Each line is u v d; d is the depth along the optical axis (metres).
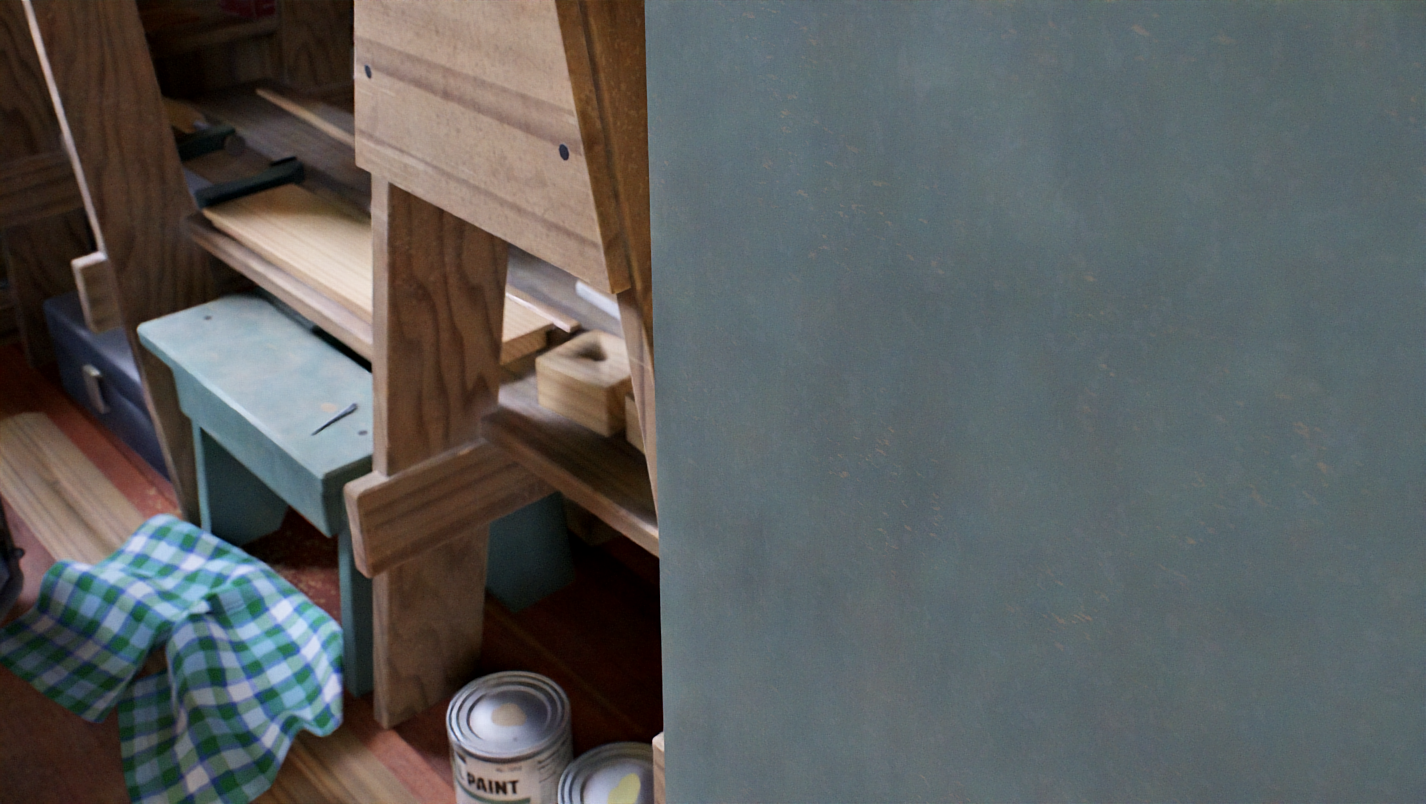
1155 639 0.307
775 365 0.377
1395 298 0.240
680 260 0.394
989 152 0.297
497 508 0.991
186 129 1.471
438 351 0.883
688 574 0.446
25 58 1.423
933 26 0.297
